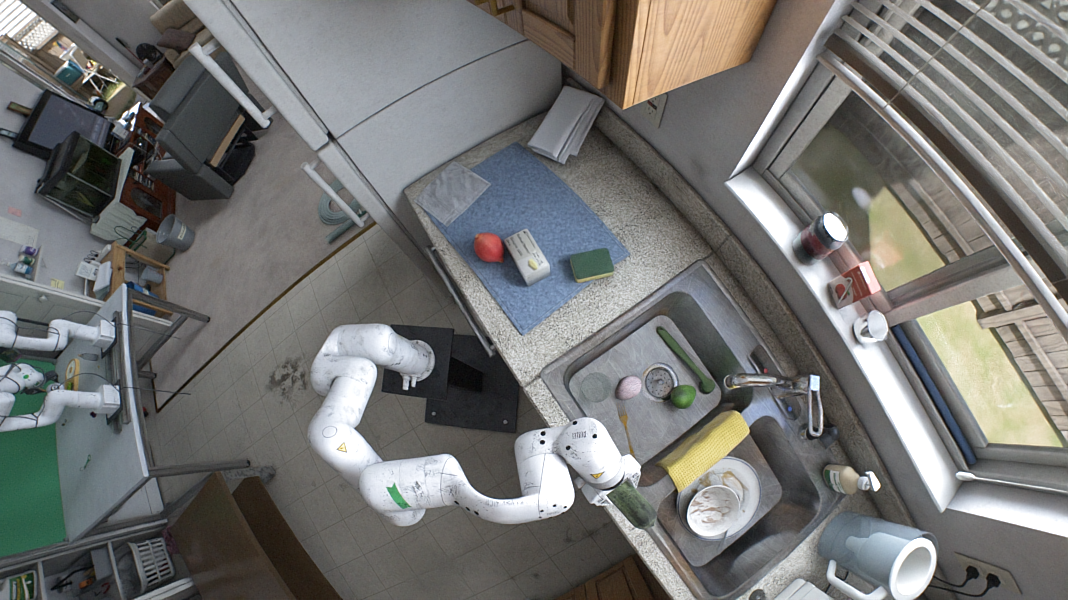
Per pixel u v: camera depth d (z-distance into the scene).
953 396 0.450
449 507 1.558
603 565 1.429
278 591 1.055
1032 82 0.163
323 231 2.054
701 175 0.756
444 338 1.051
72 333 0.940
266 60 0.446
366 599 1.414
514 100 0.936
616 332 0.827
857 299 0.515
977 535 0.375
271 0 0.366
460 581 1.441
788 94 0.449
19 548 0.694
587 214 0.911
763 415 0.739
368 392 0.670
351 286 1.921
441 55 0.675
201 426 1.739
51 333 0.847
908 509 0.538
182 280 2.099
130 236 1.940
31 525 0.771
